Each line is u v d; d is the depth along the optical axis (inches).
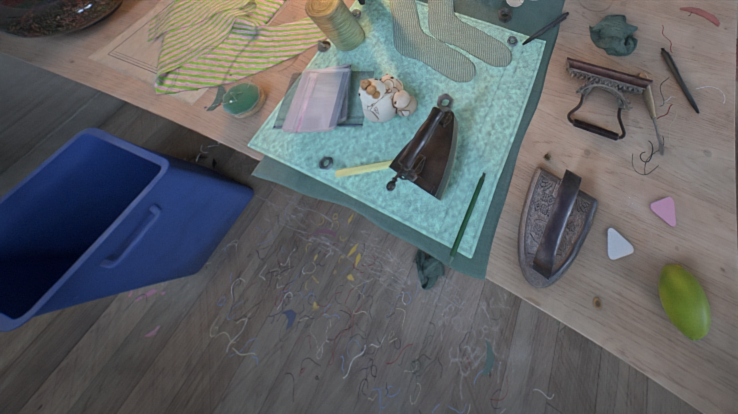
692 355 20.54
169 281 54.01
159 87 31.35
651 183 24.90
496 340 47.61
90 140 47.18
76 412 48.56
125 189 52.18
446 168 23.96
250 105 28.72
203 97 30.68
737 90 63.42
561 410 44.44
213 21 34.66
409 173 21.92
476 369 46.43
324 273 52.61
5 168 60.16
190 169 49.19
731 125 26.75
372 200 25.23
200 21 34.83
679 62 29.68
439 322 48.86
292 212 57.17
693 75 29.00
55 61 33.67
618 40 29.89
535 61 30.32
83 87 64.18
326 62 31.57
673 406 44.32
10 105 58.09
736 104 62.10
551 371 46.00
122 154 50.52
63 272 45.31
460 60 30.60
